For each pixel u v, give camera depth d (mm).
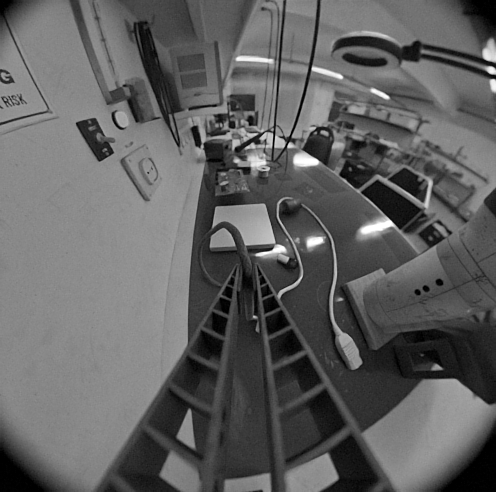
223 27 189
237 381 130
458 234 58
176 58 178
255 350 158
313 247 274
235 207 343
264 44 2095
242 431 86
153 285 184
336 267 233
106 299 96
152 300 172
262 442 76
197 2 86
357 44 110
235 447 72
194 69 209
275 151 735
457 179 1559
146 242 187
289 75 3038
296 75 3096
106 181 115
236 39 241
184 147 390
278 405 107
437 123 1779
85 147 82
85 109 72
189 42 240
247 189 342
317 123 4513
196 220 341
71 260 69
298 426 85
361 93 3375
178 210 344
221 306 60
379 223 319
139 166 166
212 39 244
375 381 102
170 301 207
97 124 89
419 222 1301
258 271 89
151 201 214
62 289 57
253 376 134
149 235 198
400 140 1826
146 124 193
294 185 452
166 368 137
